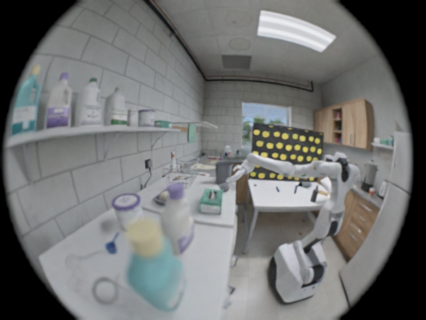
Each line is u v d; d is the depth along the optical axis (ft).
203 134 9.868
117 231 1.358
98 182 1.977
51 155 0.897
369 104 1.967
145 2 1.247
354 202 2.627
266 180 5.889
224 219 1.954
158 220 1.812
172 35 3.368
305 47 3.465
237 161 7.664
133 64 2.346
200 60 7.105
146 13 1.723
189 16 2.935
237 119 9.104
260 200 3.967
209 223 1.886
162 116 4.275
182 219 1.148
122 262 0.892
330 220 1.776
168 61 3.879
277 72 7.335
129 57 2.117
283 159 5.527
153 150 3.986
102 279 0.539
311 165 2.180
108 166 2.256
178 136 5.778
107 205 2.179
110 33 1.202
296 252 2.629
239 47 5.271
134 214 1.429
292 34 2.949
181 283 0.665
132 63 2.299
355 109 2.933
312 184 5.079
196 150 8.736
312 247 2.437
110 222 1.495
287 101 7.942
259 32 3.618
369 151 2.664
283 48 4.345
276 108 8.599
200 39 4.755
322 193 3.811
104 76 1.668
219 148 9.805
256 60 6.393
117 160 2.521
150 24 2.169
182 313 0.481
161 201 2.181
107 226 1.386
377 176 1.958
